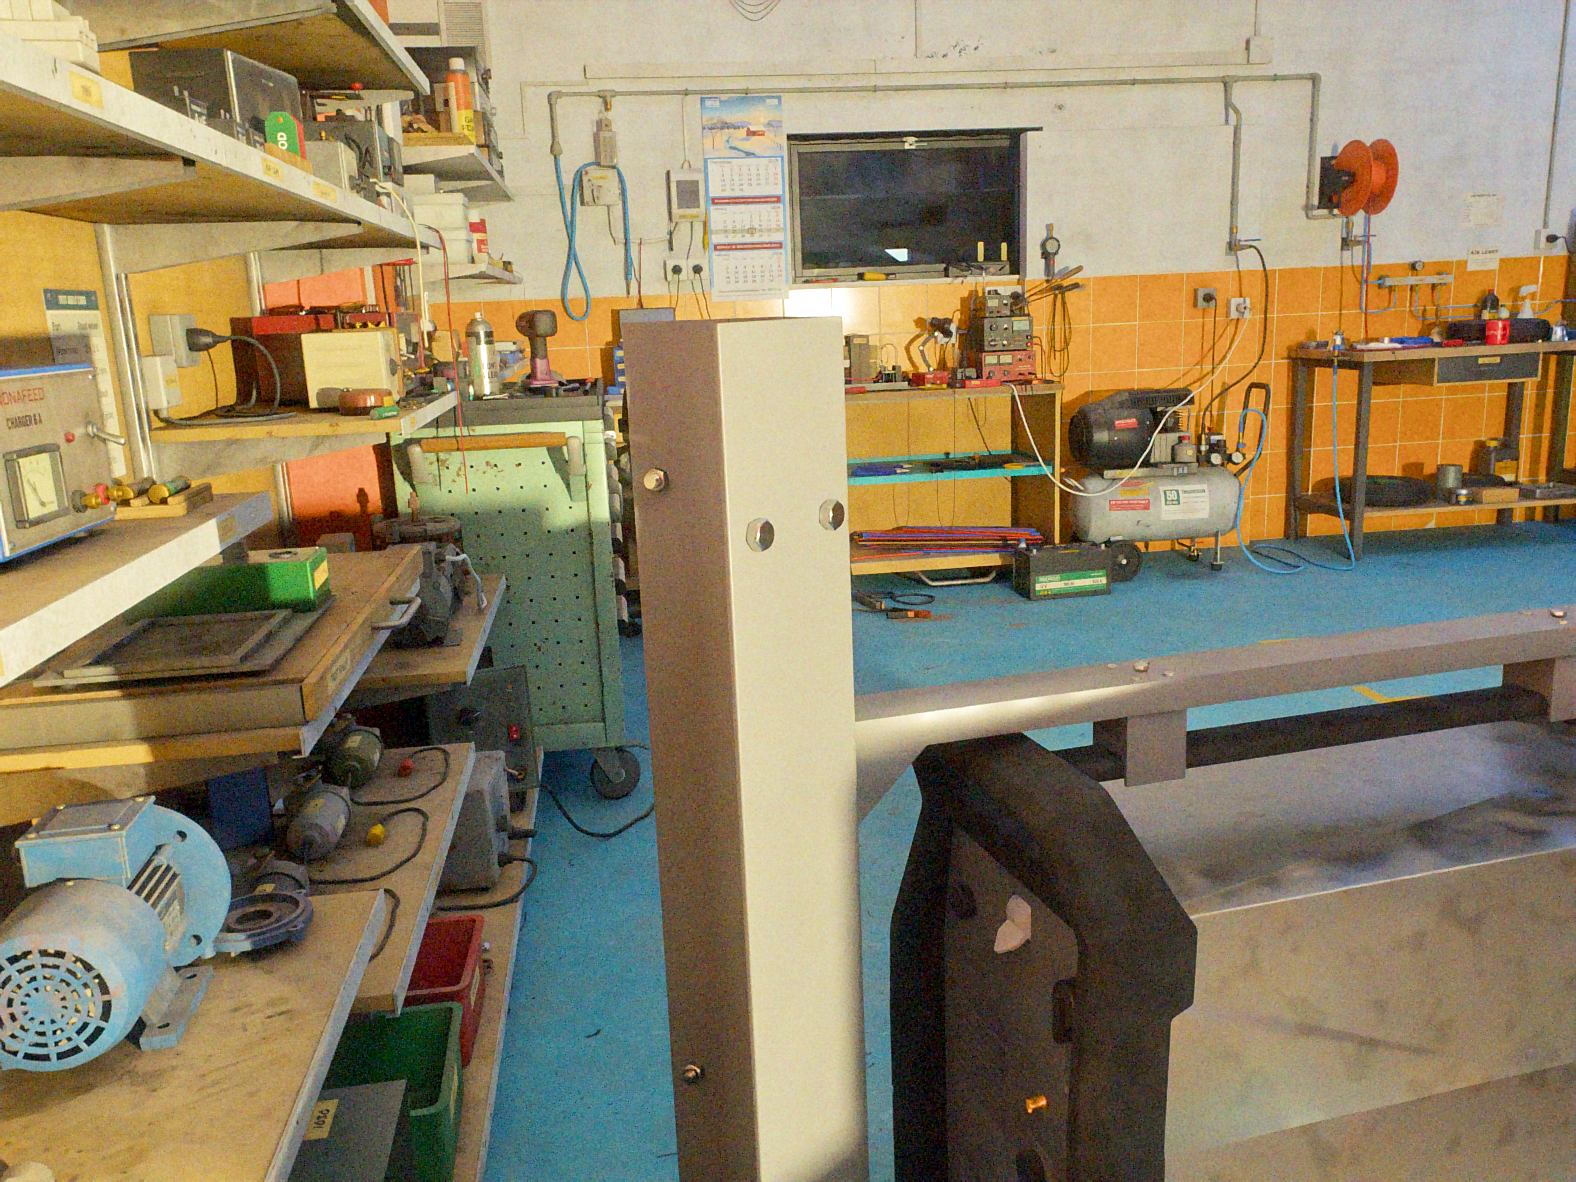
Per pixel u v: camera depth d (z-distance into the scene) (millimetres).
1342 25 5515
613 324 5352
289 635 1413
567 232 5258
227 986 1130
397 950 1431
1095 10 5361
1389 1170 815
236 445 1988
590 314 5331
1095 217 5442
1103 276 5493
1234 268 5566
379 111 2958
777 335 648
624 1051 2056
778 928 699
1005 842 867
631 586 5028
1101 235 5461
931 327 5348
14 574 840
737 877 920
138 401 1928
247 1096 969
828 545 704
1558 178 5790
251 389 2589
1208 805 933
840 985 759
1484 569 5163
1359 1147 804
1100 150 5385
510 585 2921
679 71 5159
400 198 2453
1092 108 5443
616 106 5183
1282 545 5796
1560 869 843
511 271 5099
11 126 949
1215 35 5450
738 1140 970
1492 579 4990
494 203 5129
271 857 1517
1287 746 897
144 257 1881
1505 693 963
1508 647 926
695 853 928
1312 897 793
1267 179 5610
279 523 2725
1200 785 971
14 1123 952
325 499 2909
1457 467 5551
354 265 2681
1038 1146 895
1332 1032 795
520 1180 1765
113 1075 1006
